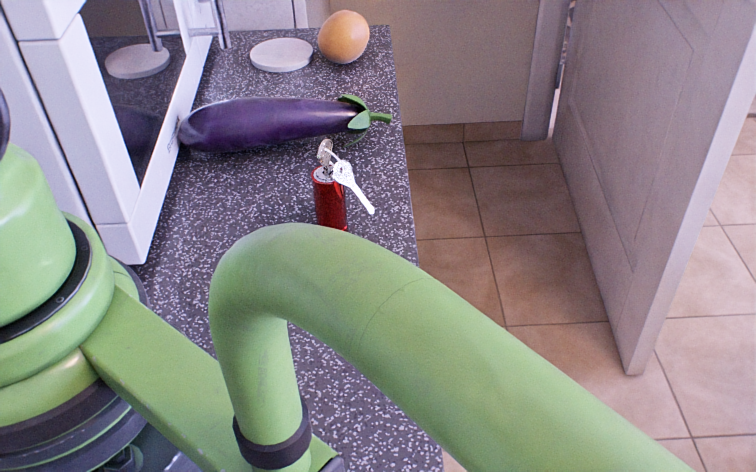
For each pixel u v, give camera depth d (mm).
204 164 720
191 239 633
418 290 138
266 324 208
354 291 141
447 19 1997
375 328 135
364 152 729
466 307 137
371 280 141
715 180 1182
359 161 717
